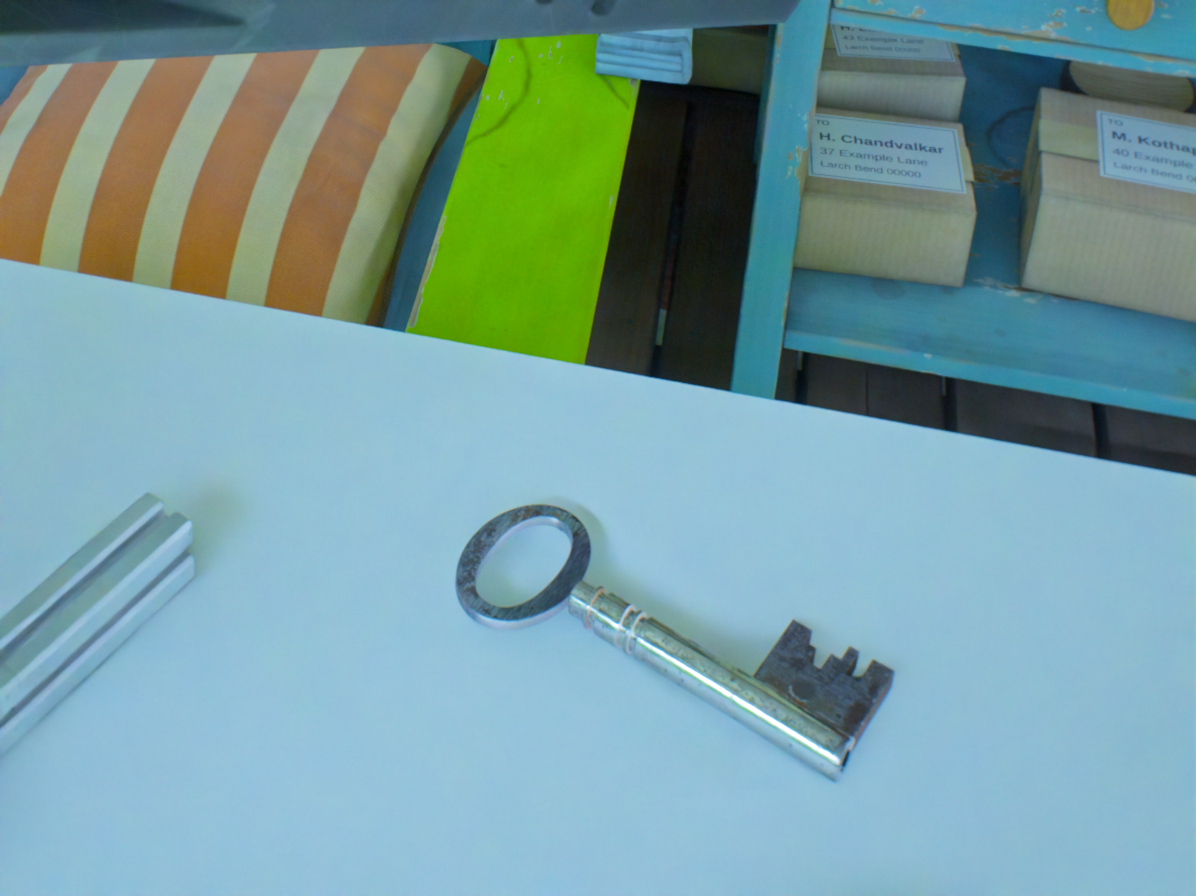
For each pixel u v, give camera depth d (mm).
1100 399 1608
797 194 1566
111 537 553
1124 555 592
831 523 598
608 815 510
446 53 1323
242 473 606
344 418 627
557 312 1077
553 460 616
